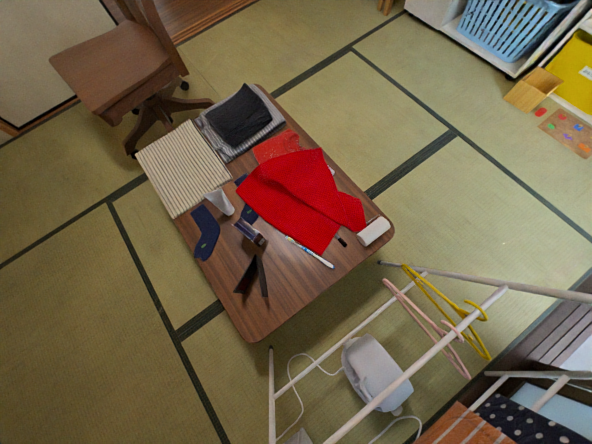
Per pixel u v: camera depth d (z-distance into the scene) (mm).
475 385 914
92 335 1099
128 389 1014
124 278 1174
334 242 787
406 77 1424
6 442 988
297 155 810
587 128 1205
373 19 1608
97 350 1076
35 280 1212
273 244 802
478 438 353
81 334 1105
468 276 586
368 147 1292
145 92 1022
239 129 909
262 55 1588
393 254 1100
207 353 1033
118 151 1433
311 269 765
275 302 742
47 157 1467
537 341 939
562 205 1104
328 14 1663
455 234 1104
